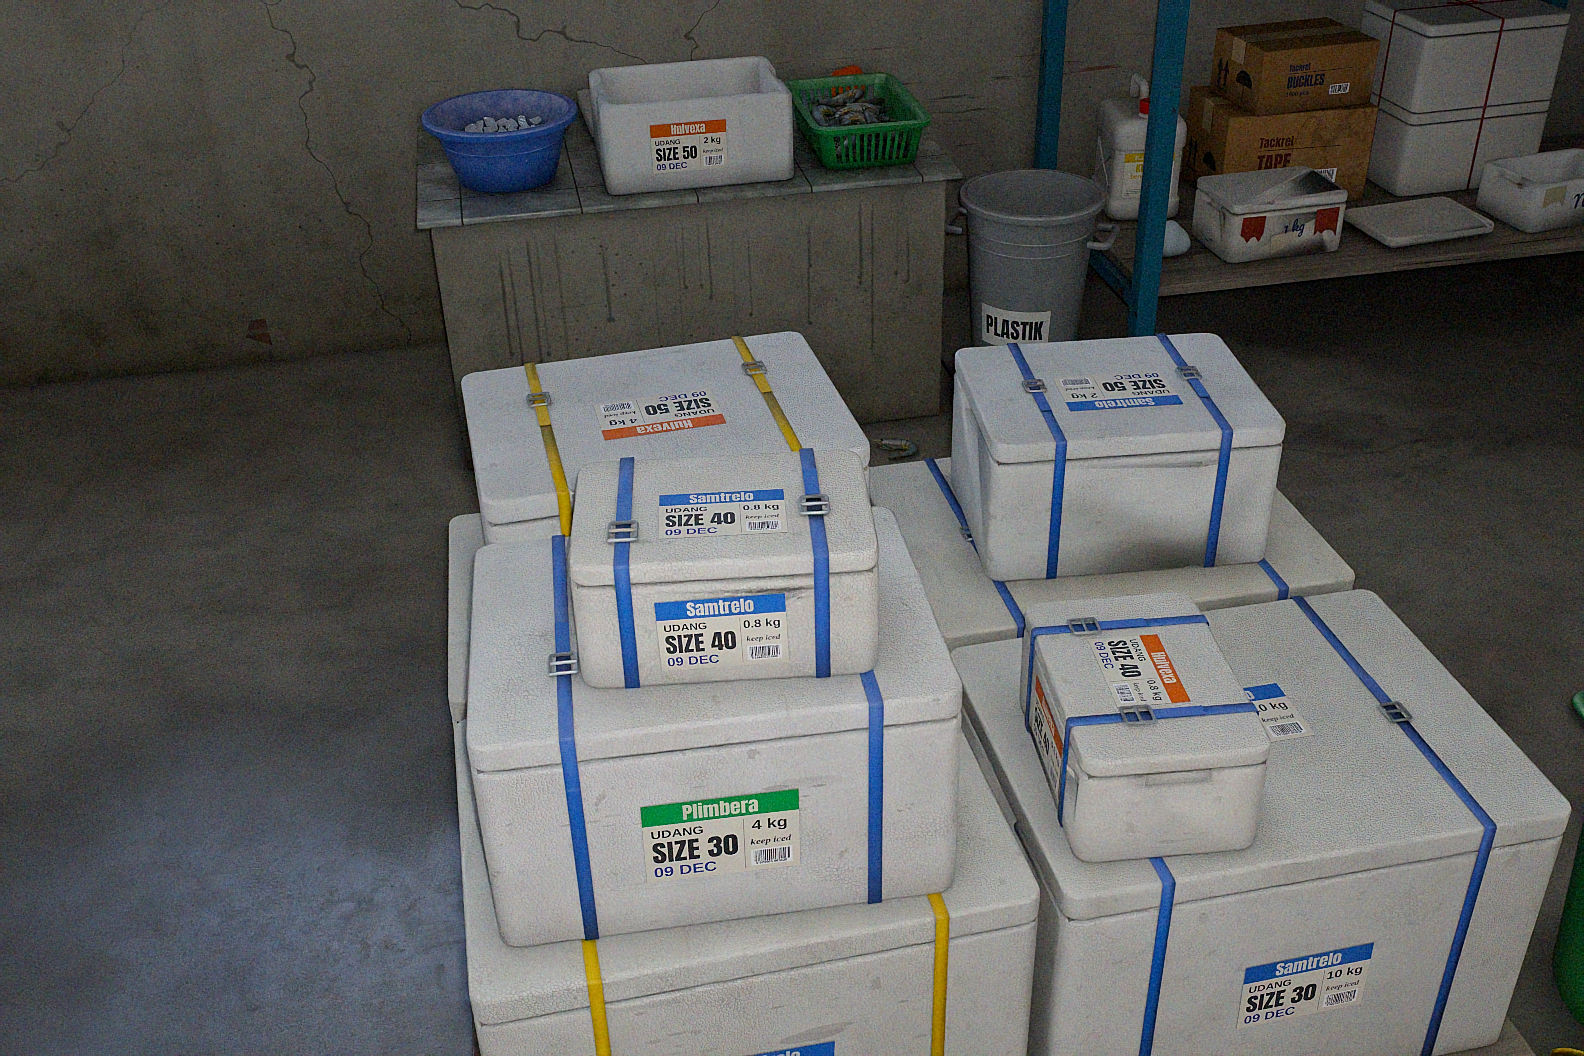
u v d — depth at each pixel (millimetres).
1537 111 3262
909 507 1921
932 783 1297
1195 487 1734
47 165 3014
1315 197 2975
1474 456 2857
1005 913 1361
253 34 2969
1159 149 2765
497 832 1254
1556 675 2304
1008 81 3325
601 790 1247
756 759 1255
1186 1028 1486
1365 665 1633
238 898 1976
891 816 1310
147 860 2037
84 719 2290
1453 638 2387
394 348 3347
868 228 2800
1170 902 1386
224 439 3015
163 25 2928
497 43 3068
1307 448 2895
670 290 2783
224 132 3050
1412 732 1538
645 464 1337
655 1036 1343
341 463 2925
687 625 1235
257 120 3051
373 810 2110
